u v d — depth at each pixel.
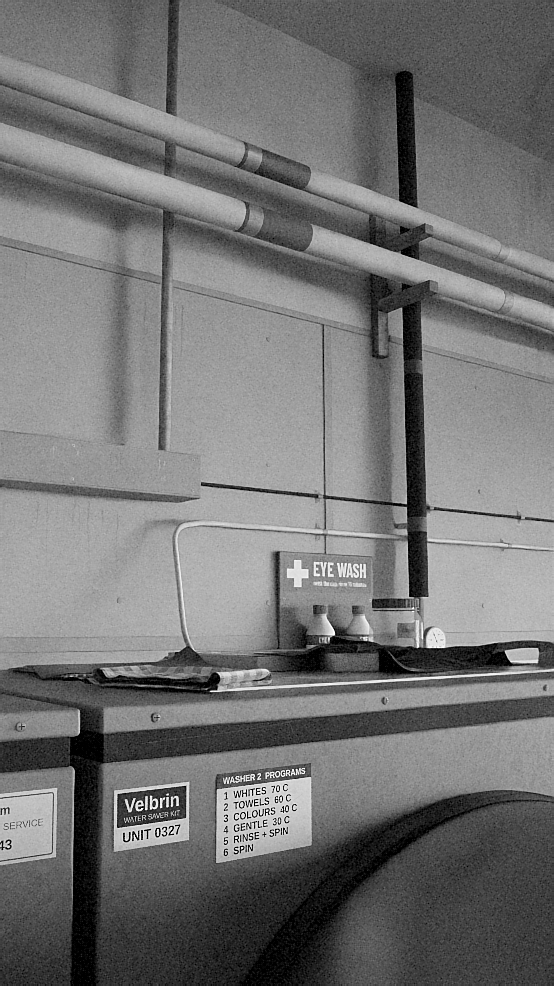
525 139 3.051
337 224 2.528
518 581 2.817
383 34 2.495
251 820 0.784
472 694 0.968
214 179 2.283
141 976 0.705
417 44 2.539
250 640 2.172
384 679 1.004
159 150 2.191
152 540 2.051
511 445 2.874
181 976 0.726
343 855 0.842
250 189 2.351
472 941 0.678
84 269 2.025
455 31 2.479
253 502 2.234
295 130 2.473
